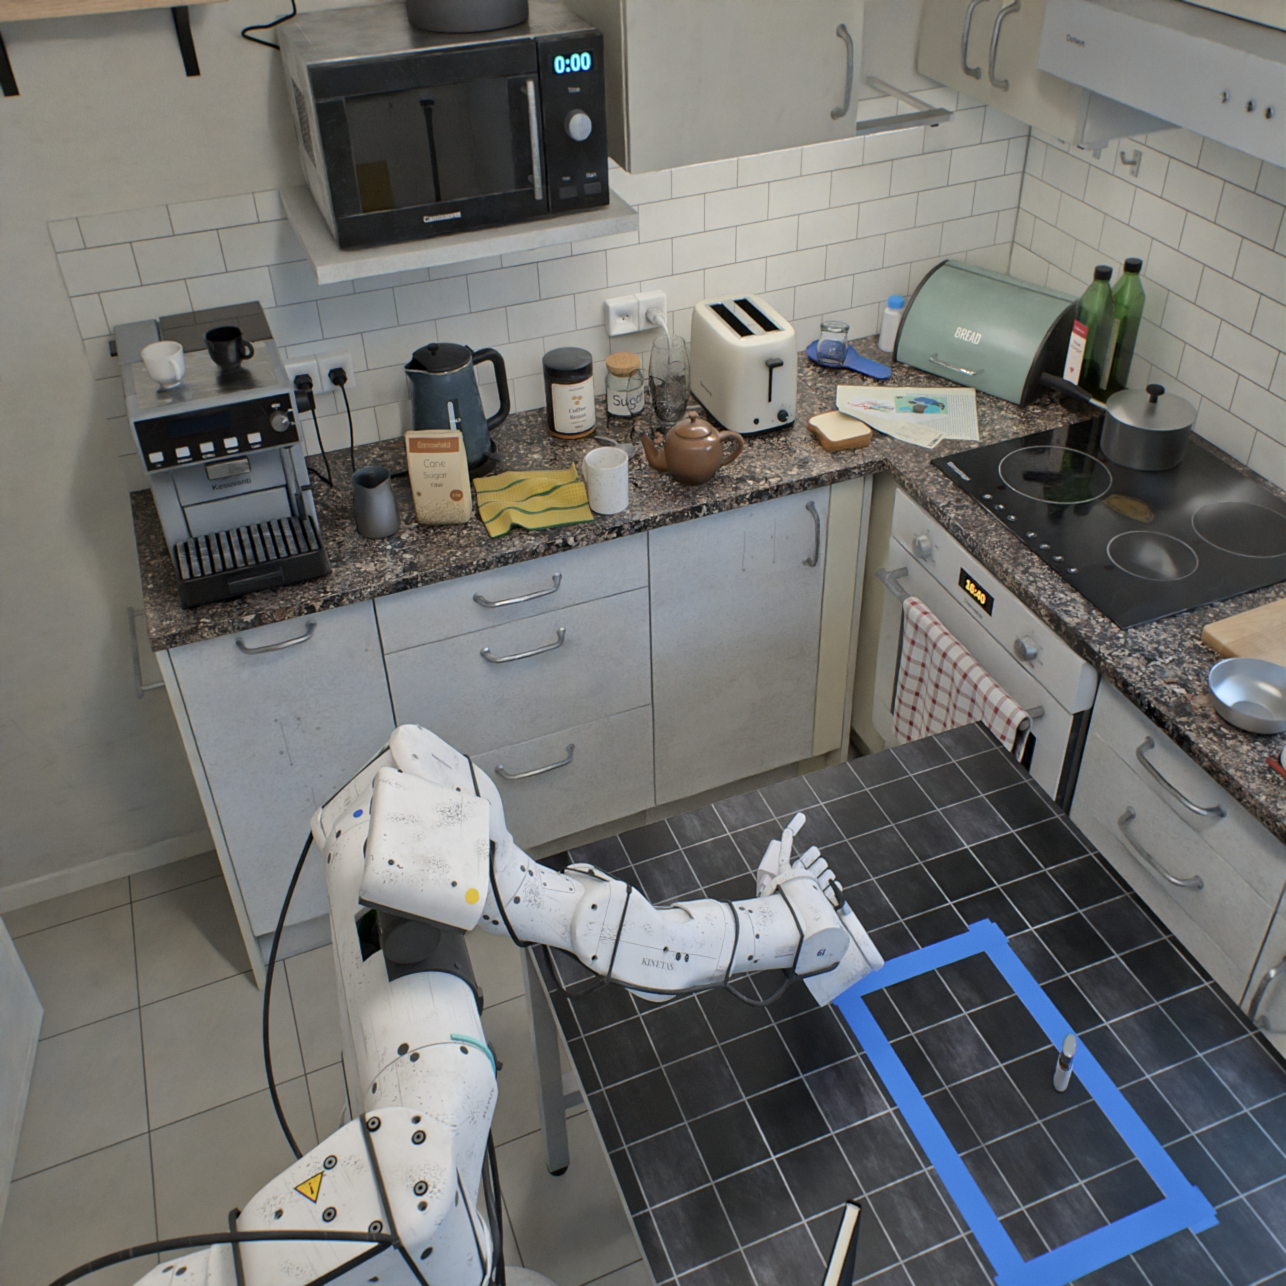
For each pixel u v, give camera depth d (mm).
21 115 2099
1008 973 1793
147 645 2691
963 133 2784
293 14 2051
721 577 2592
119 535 2539
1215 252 2427
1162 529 2301
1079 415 2650
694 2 2087
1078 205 2752
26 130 2113
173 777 2891
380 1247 832
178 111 2182
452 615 2384
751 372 2526
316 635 2294
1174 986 1773
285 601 2200
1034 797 2059
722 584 2603
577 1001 1769
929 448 2562
